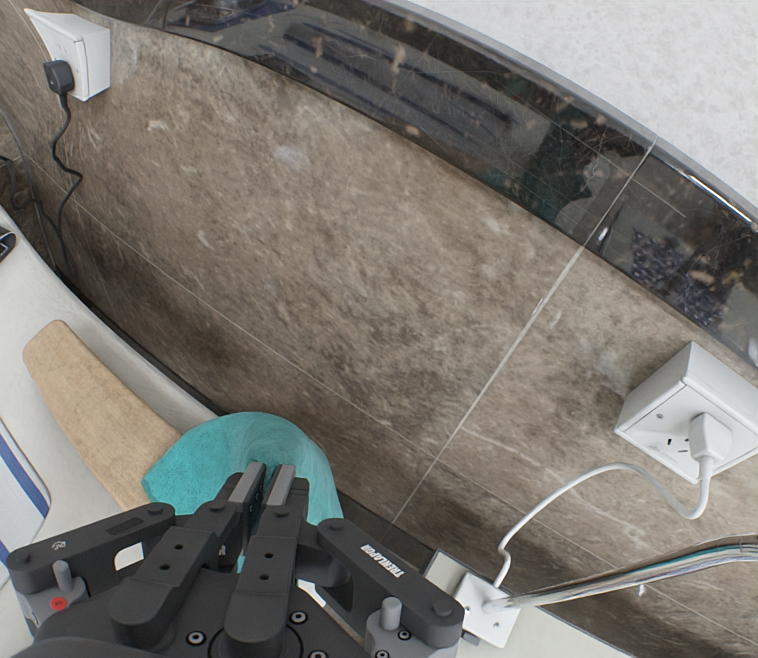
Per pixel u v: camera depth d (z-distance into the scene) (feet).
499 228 0.990
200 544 0.326
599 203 0.815
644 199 0.771
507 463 1.708
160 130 1.210
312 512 0.795
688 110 0.705
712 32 0.588
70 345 0.763
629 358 1.091
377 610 0.366
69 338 0.768
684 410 0.950
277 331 1.776
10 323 0.795
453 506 2.252
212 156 1.204
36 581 0.227
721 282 0.814
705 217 0.742
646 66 0.682
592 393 1.236
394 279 1.257
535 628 1.228
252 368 2.168
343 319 1.506
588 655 1.234
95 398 0.740
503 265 1.060
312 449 0.804
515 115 0.760
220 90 1.006
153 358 2.901
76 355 0.760
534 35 0.720
